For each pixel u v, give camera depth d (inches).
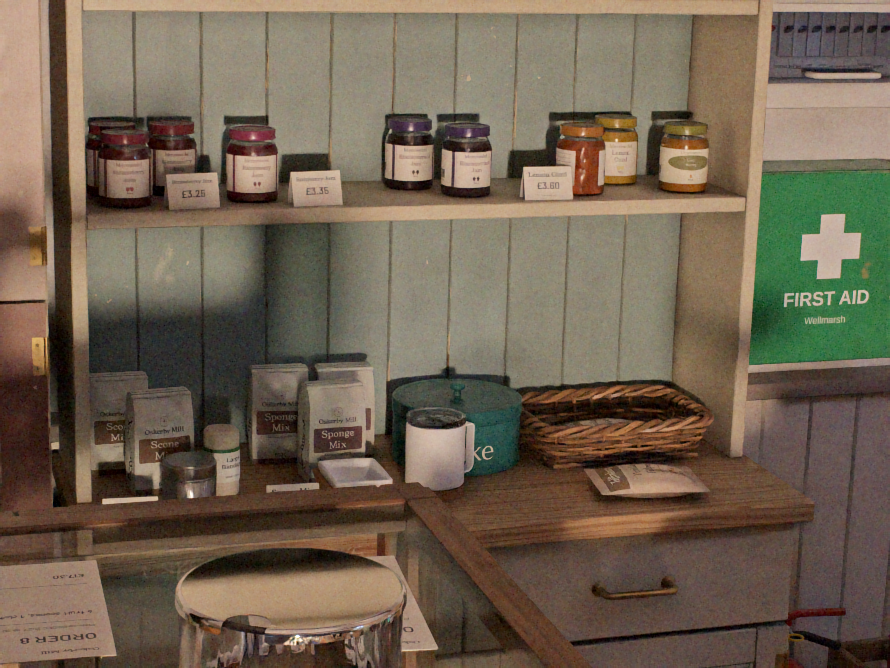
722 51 115.35
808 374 130.48
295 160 113.73
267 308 115.46
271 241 114.50
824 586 134.52
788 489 111.18
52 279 114.72
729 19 114.22
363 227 116.01
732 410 116.28
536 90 117.19
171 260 112.95
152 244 112.38
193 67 110.57
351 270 116.45
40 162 91.73
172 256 112.91
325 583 36.14
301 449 110.26
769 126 126.49
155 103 110.42
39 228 92.45
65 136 101.84
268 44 111.58
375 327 117.82
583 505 107.33
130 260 112.22
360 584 36.14
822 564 134.02
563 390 122.70
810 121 127.30
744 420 116.58
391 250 116.95
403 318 118.22
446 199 109.45
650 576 108.13
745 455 117.56
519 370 121.43
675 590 107.13
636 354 123.64
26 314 93.31
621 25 117.82
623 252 121.70
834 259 124.35
